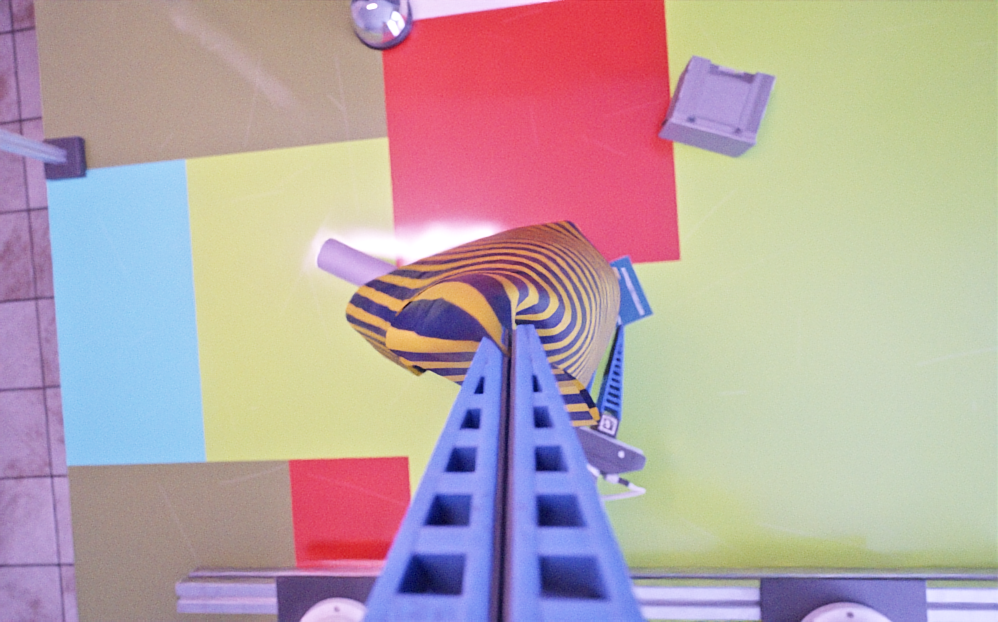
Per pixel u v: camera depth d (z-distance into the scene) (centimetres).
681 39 55.1
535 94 57.1
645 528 56.3
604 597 5.5
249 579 59.2
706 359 55.3
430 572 6.3
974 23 51.5
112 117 63.7
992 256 51.6
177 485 63.3
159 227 63.1
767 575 53.3
